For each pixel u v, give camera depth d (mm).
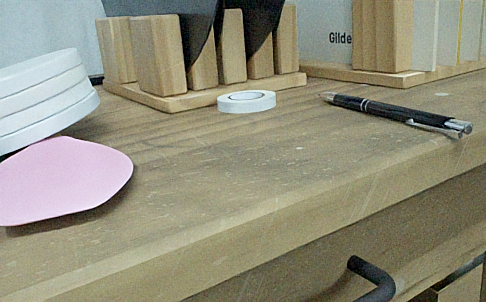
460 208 351
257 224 188
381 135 267
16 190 194
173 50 358
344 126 291
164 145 281
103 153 233
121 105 408
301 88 420
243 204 191
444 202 336
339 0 452
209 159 249
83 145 245
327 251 273
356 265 280
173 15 353
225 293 234
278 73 426
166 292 170
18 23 586
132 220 185
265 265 246
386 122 292
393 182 235
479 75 415
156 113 367
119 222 184
